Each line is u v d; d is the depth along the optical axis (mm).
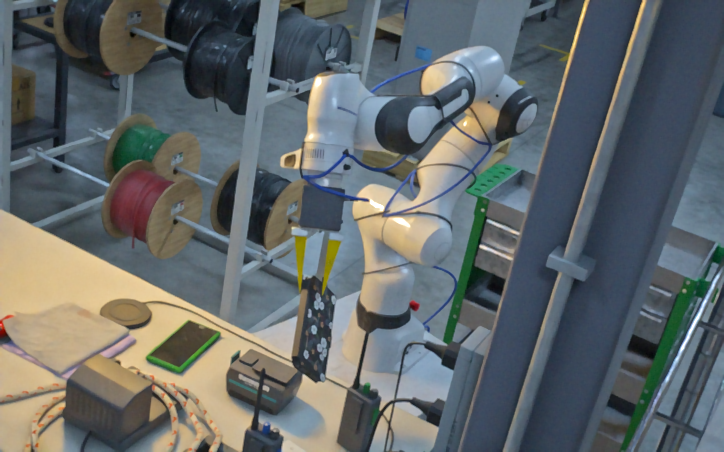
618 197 973
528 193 3223
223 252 3970
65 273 1940
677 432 1088
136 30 3214
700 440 597
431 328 3722
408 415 1718
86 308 1830
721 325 1023
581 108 963
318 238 4234
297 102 5783
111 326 1774
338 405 1708
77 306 1826
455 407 1206
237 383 1661
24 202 4054
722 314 1018
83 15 3169
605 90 945
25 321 1739
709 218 5273
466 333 3426
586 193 958
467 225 4633
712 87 932
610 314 1017
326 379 1772
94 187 4294
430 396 2048
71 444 1499
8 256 1960
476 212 3015
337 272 3989
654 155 941
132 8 3188
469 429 1158
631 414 3301
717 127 6886
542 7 8691
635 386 2915
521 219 2945
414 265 4166
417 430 1684
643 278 1022
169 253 3446
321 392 1734
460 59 1808
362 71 3381
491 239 3026
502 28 5002
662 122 927
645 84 924
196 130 5105
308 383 1751
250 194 2991
